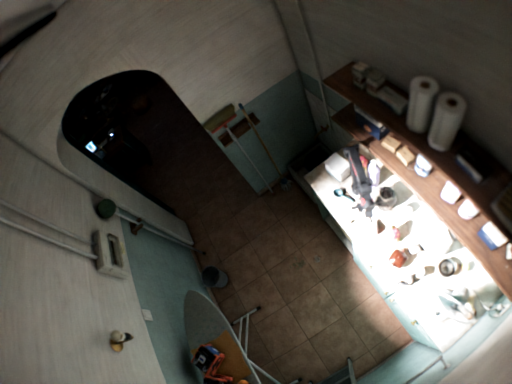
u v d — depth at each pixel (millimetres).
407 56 881
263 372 1841
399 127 980
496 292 1027
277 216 2817
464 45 598
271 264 2592
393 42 895
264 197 2990
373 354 1839
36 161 1342
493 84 585
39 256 1010
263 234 2781
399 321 1883
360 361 1852
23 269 874
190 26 1366
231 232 2942
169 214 2939
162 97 5109
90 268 1326
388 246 1422
